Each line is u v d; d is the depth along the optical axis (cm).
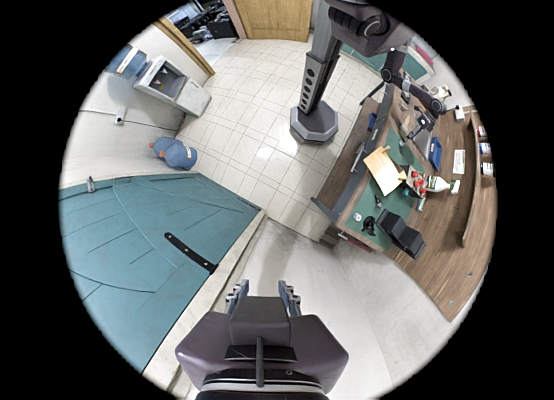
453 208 25.0
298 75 107.5
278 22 50.5
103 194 23.2
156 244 34.2
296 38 81.1
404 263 50.3
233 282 47.0
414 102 35.2
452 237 21.6
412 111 37.9
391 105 40.6
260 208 141.3
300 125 101.3
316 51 29.5
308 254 109.2
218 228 71.2
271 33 74.6
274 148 131.5
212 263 45.4
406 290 38.6
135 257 23.4
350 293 74.8
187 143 135.7
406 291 38.1
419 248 34.9
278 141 129.5
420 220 50.8
